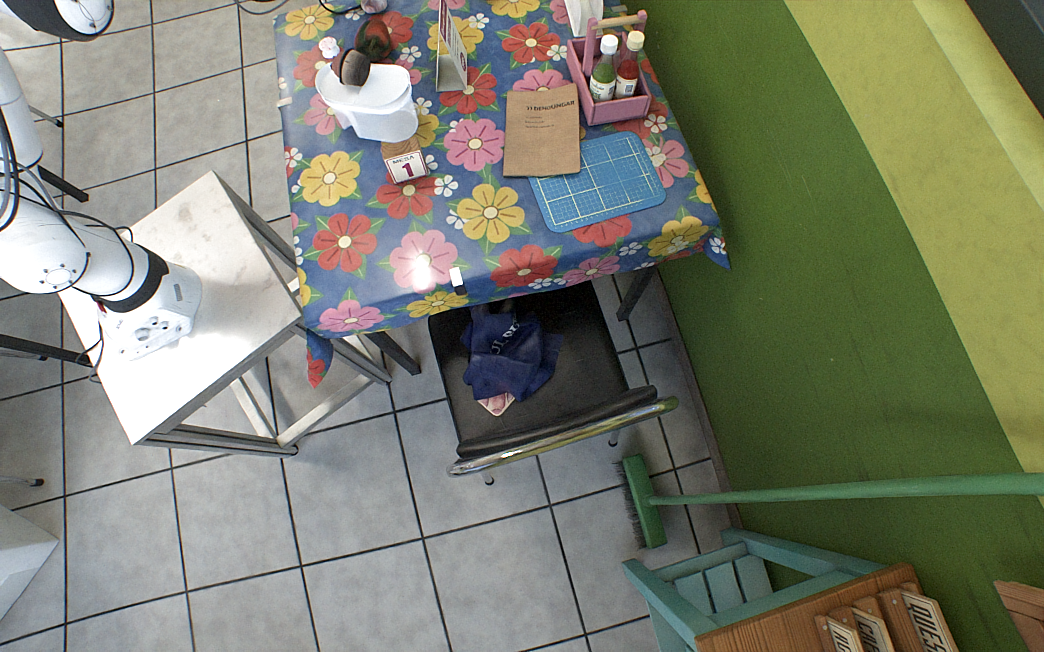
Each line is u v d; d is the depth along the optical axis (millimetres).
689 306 1455
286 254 1402
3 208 540
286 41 1069
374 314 936
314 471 1560
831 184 733
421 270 921
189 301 934
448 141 990
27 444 1580
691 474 1552
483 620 1449
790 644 714
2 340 1364
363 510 1530
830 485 751
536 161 968
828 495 749
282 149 1860
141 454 1571
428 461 1568
